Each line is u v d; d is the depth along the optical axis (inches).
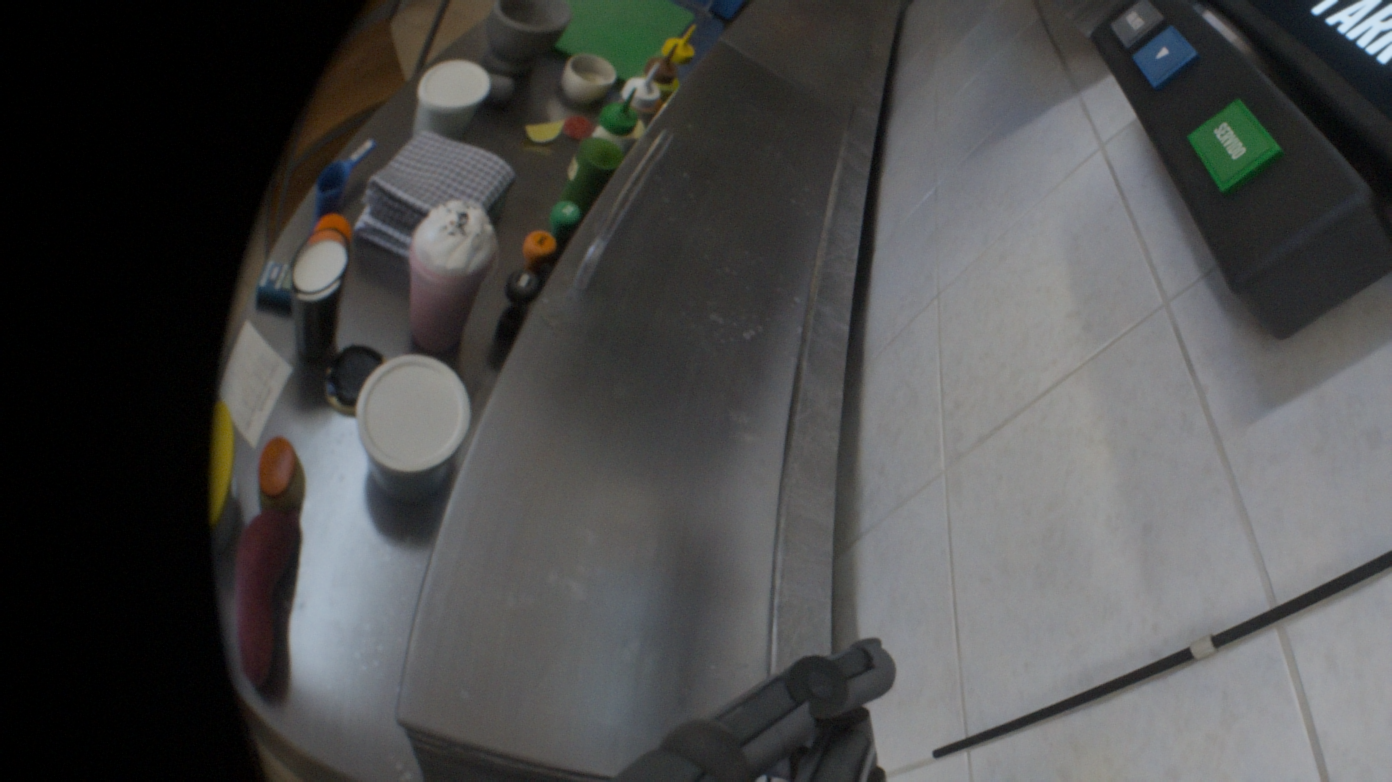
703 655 14.43
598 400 15.00
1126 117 18.92
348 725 10.84
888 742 16.58
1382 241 8.56
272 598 9.20
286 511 10.42
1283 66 10.61
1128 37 13.43
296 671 9.46
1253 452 11.99
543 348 14.13
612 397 15.39
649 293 17.75
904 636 17.58
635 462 15.22
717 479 17.08
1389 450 10.14
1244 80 10.34
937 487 18.82
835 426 21.80
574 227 23.46
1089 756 12.18
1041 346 17.64
